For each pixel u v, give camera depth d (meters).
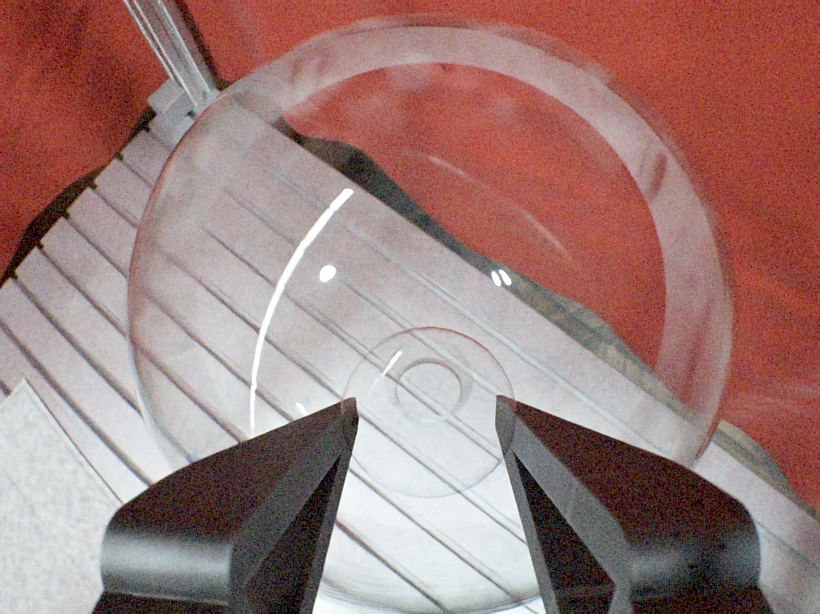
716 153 0.292
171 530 0.069
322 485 0.120
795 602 0.499
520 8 0.282
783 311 0.340
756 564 0.065
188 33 0.579
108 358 0.581
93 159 0.631
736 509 0.069
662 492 0.076
